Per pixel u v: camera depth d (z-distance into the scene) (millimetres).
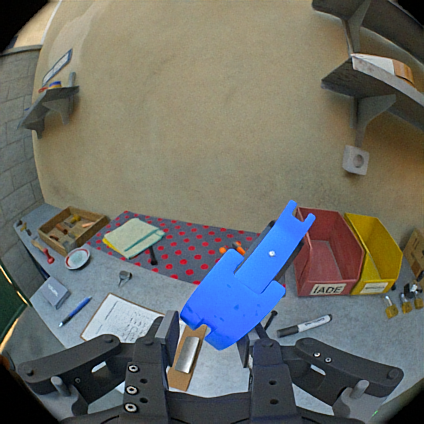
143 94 488
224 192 586
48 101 395
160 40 378
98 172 689
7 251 571
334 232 501
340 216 470
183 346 260
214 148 528
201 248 537
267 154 498
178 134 532
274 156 496
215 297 82
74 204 865
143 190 664
